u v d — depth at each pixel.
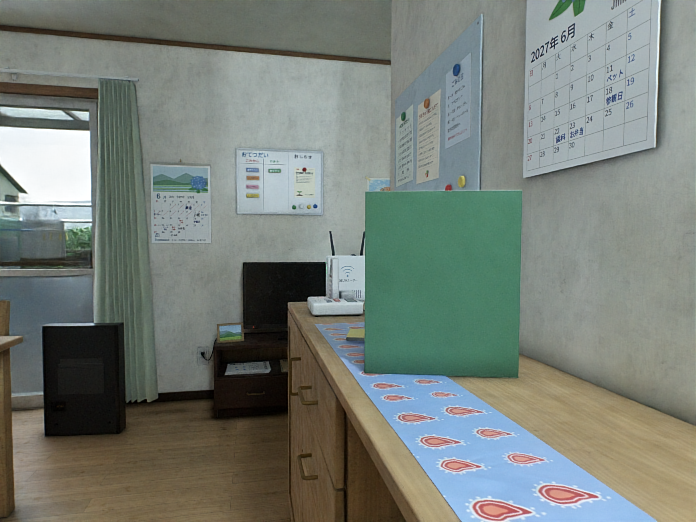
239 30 2.979
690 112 0.609
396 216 0.812
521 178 0.991
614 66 0.722
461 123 1.256
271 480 2.166
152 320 3.141
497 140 1.087
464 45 1.238
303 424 1.288
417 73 1.605
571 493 0.435
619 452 0.522
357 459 0.795
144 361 3.167
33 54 2.972
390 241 0.815
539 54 0.909
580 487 0.445
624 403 0.683
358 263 1.794
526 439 0.554
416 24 1.612
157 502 1.980
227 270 3.290
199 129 3.207
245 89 3.260
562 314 0.863
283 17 2.805
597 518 0.395
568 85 0.827
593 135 0.767
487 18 1.129
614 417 0.627
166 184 3.174
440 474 0.469
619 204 0.728
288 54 3.299
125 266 3.068
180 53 3.158
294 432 1.637
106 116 2.952
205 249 3.252
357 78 3.426
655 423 0.607
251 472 2.241
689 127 0.611
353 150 3.444
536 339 0.942
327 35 3.046
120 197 2.991
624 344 0.720
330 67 3.380
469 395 0.713
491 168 1.115
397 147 1.806
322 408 0.936
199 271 3.250
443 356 0.816
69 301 3.124
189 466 2.299
